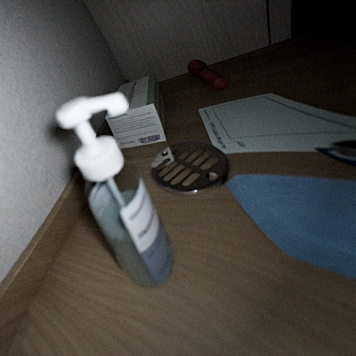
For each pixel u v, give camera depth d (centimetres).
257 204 13.6
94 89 43.6
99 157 11.5
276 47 33.9
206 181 17.9
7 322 15.5
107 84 50.3
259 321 10.8
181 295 12.4
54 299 17.0
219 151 19.8
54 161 28.3
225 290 11.8
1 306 15.6
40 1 37.1
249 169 17.1
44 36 34.6
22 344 14.9
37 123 27.7
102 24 56.5
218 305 11.5
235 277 12.0
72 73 38.2
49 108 30.4
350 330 10.4
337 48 26.9
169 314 12.0
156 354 11.2
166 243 13.7
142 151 31.9
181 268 13.6
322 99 20.5
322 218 11.9
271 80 26.4
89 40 49.6
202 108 30.3
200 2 38.0
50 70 33.1
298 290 11.2
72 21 45.3
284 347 10.3
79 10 51.1
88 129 12.1
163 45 48.7
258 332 10.6
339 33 29.7
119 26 53.7
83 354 12.6
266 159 17.1
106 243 20.3
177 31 44.3
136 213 11.5
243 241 13.1
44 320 15.6
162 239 13.2
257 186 14.2
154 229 12.5
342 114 18.5
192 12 39.9
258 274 11.8
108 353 12.1
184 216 17.1
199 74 38.0
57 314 15.5
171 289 12.9
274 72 27.7
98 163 11.4
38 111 28.5
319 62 25.7
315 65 25.5
